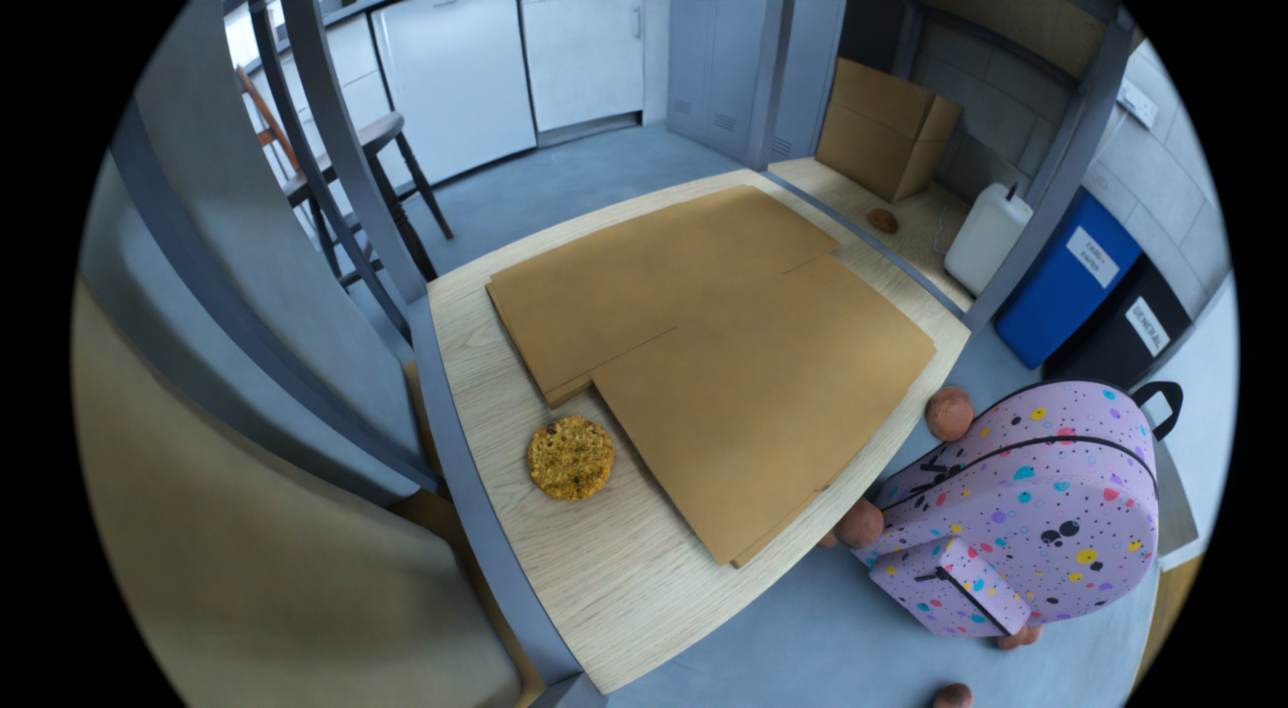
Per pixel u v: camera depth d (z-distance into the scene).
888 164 0.665
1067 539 0.127
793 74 0.845
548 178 1.194
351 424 0.232
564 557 0.286
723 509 0.302
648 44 1.218
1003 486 0.199
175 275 0.075
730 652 0.380
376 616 0.156
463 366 0.413
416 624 0.194
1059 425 0.173
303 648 0.076
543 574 0.274
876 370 0.395
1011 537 0.188
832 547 0.469
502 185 1.182
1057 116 0.386
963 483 0.261
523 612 0.250
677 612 0.257
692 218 0.584
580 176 1.192
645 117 1.533
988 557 0.225
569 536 0.298
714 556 0.275
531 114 1.216
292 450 0.234
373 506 0.253
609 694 0.223
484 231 0.983
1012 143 0.594
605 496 0.324
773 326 0.435
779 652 0.374
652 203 0.644
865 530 0.360
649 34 1.177
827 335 0.428
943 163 0.880
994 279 0.387
